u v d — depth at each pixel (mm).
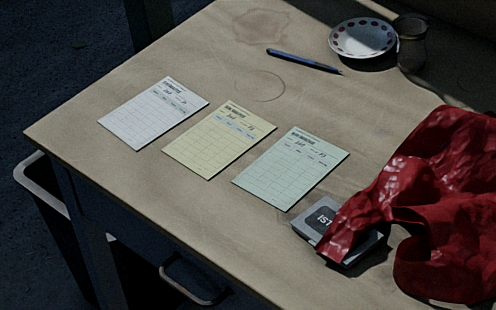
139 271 2124
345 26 1746
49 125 1662
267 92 1663
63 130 1649
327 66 1682
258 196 1493
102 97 1699
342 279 1369
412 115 1587
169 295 2260
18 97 3008
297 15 1806
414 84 1639
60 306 2421
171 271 1614
